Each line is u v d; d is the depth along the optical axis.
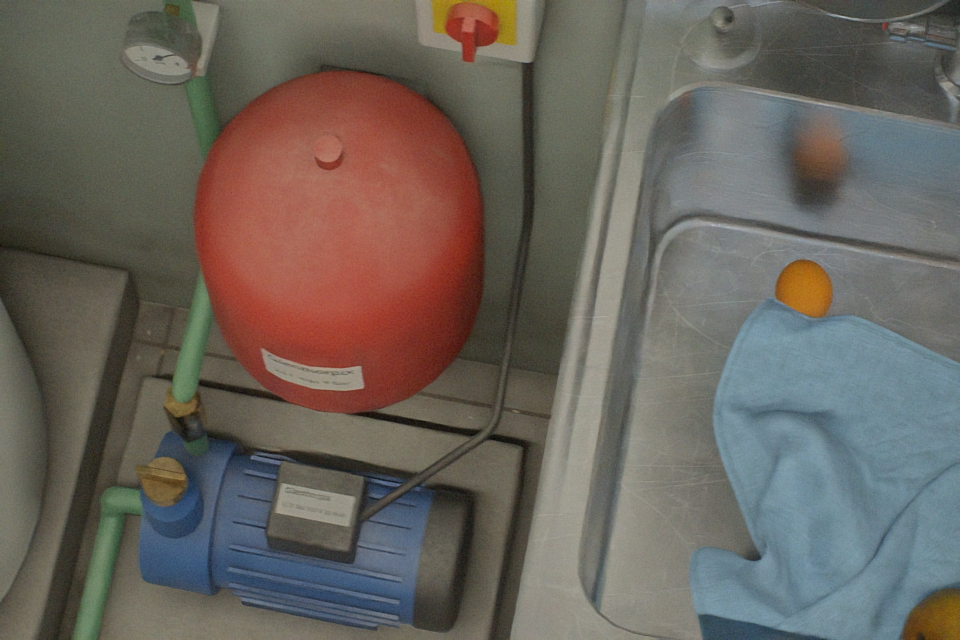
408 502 2.273
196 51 1.868
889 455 1.829
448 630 2.303
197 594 2.401
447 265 1.922
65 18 2.076
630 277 1.693
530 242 2.313
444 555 2.249
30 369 2.455
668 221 1.904
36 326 2.546
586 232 1.694
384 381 1.998
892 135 1.752
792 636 1.761
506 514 2.430
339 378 1.973
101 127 2.269
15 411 2.300
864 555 1.757
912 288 1.893
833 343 1.872
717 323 1.884
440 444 2.462
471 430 2.595
